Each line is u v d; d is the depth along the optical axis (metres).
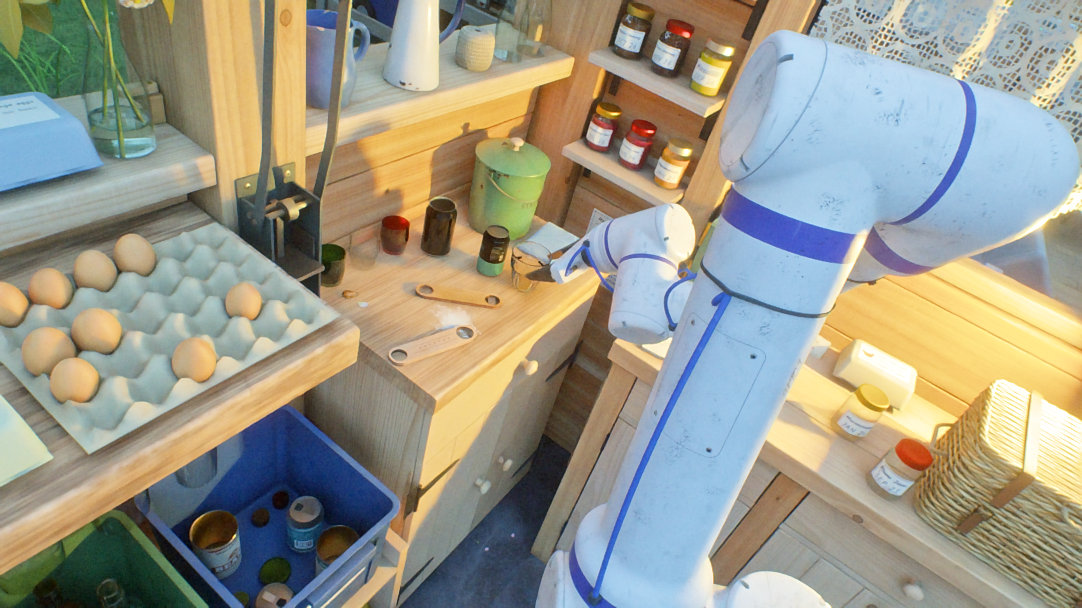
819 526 1.264
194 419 0.673
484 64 1.297
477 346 1.193
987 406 1.122
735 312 0.533
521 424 1.653
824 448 1.233
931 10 1.120
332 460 1.185
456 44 1.293
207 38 0.759
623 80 1.526
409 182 1.378
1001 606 1.082
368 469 1.353
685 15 1.380
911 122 0.457
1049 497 1.002
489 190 1.396
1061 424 1.129
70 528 0.613
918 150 0.461
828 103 0.452
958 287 1.326
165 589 0.983
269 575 1.181
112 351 0.690
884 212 0.502
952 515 1.114
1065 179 0.475
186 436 0.668
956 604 1.163
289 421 1.222
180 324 0.726
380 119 1.084
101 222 0.859
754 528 1.362
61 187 0.737
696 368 0.566
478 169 1.397
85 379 0.627
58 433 0.626
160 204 0.917
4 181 0.683
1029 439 1.065
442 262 1.361
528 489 2.070
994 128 0.461
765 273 0.512
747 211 0.515
